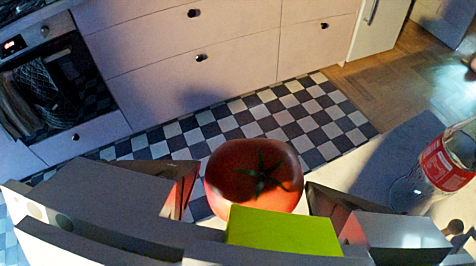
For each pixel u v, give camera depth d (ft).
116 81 3.567
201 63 4.102
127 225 0.193
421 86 5.554
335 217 0.337
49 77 2.730
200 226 0.216
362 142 4.528
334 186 0.871
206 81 4.445
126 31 3.082
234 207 0.203
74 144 3.985
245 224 0.186
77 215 0.184
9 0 2.908
